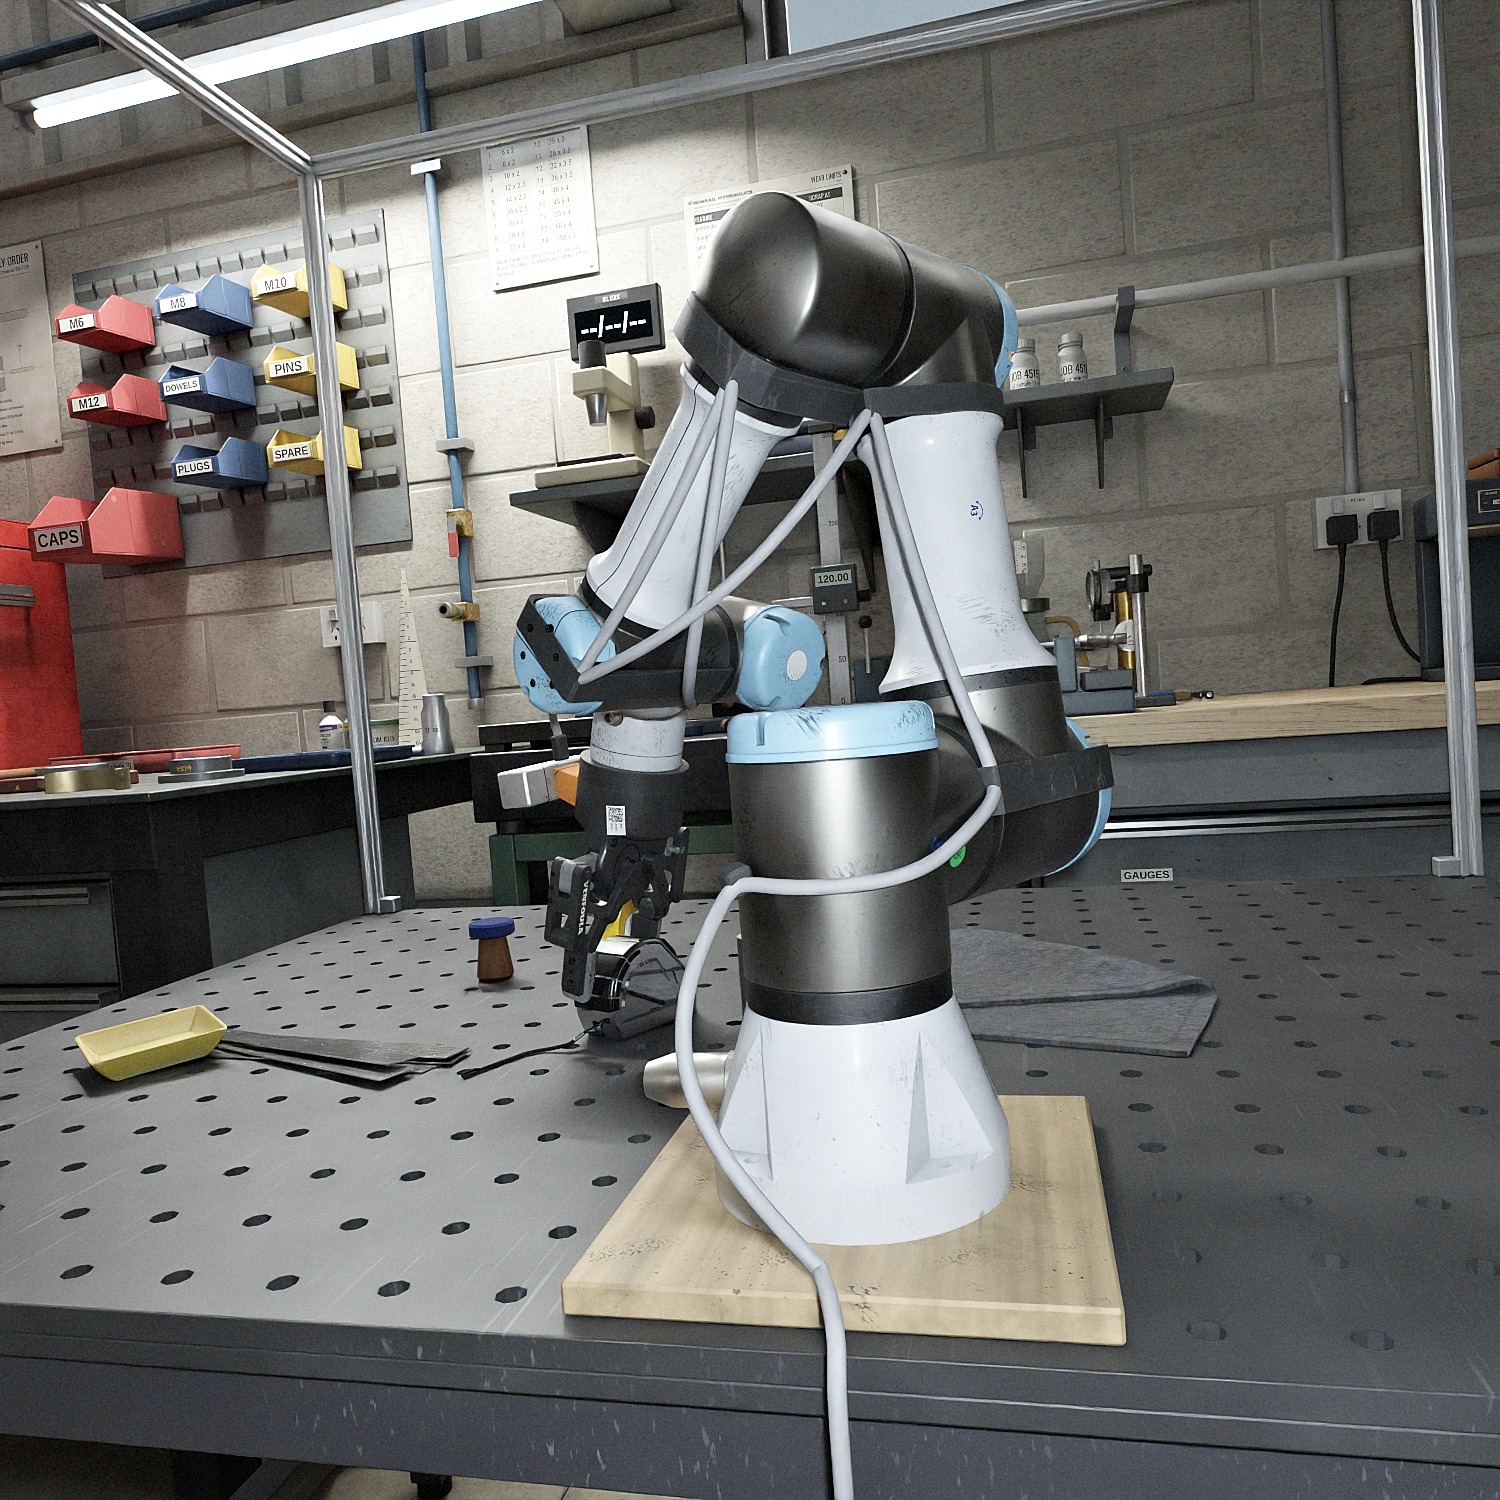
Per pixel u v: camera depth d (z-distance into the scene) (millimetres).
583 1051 755
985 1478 387
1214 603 1798
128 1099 727
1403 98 1688
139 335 2219
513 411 2084
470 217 2082
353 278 2136
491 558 2114
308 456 2030
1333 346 1731
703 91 1233
